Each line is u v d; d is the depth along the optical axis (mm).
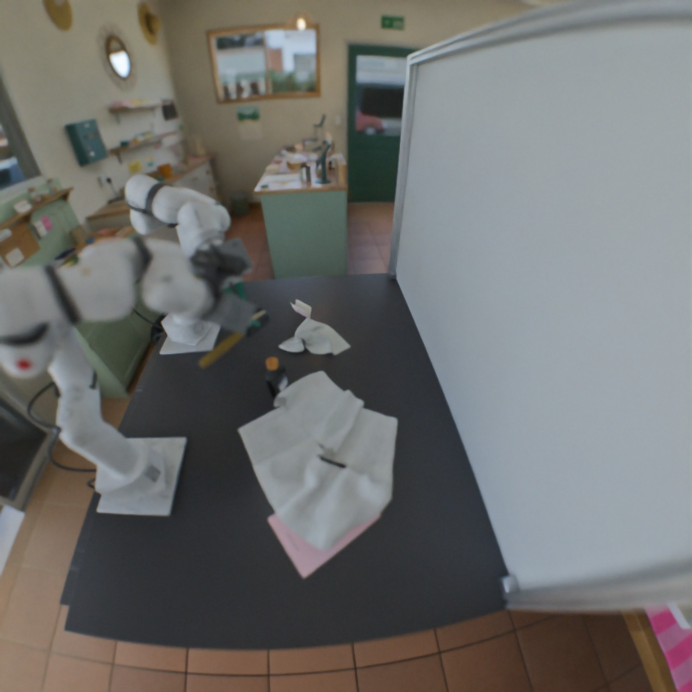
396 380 868
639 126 211
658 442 229
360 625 432
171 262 403
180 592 448
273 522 568
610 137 247
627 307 265
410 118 856
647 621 372
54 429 391
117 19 1587
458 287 692
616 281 276
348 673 771
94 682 622
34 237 1241
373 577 496
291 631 420
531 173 389
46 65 1098
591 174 285
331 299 1166
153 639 378
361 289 1222
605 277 290
